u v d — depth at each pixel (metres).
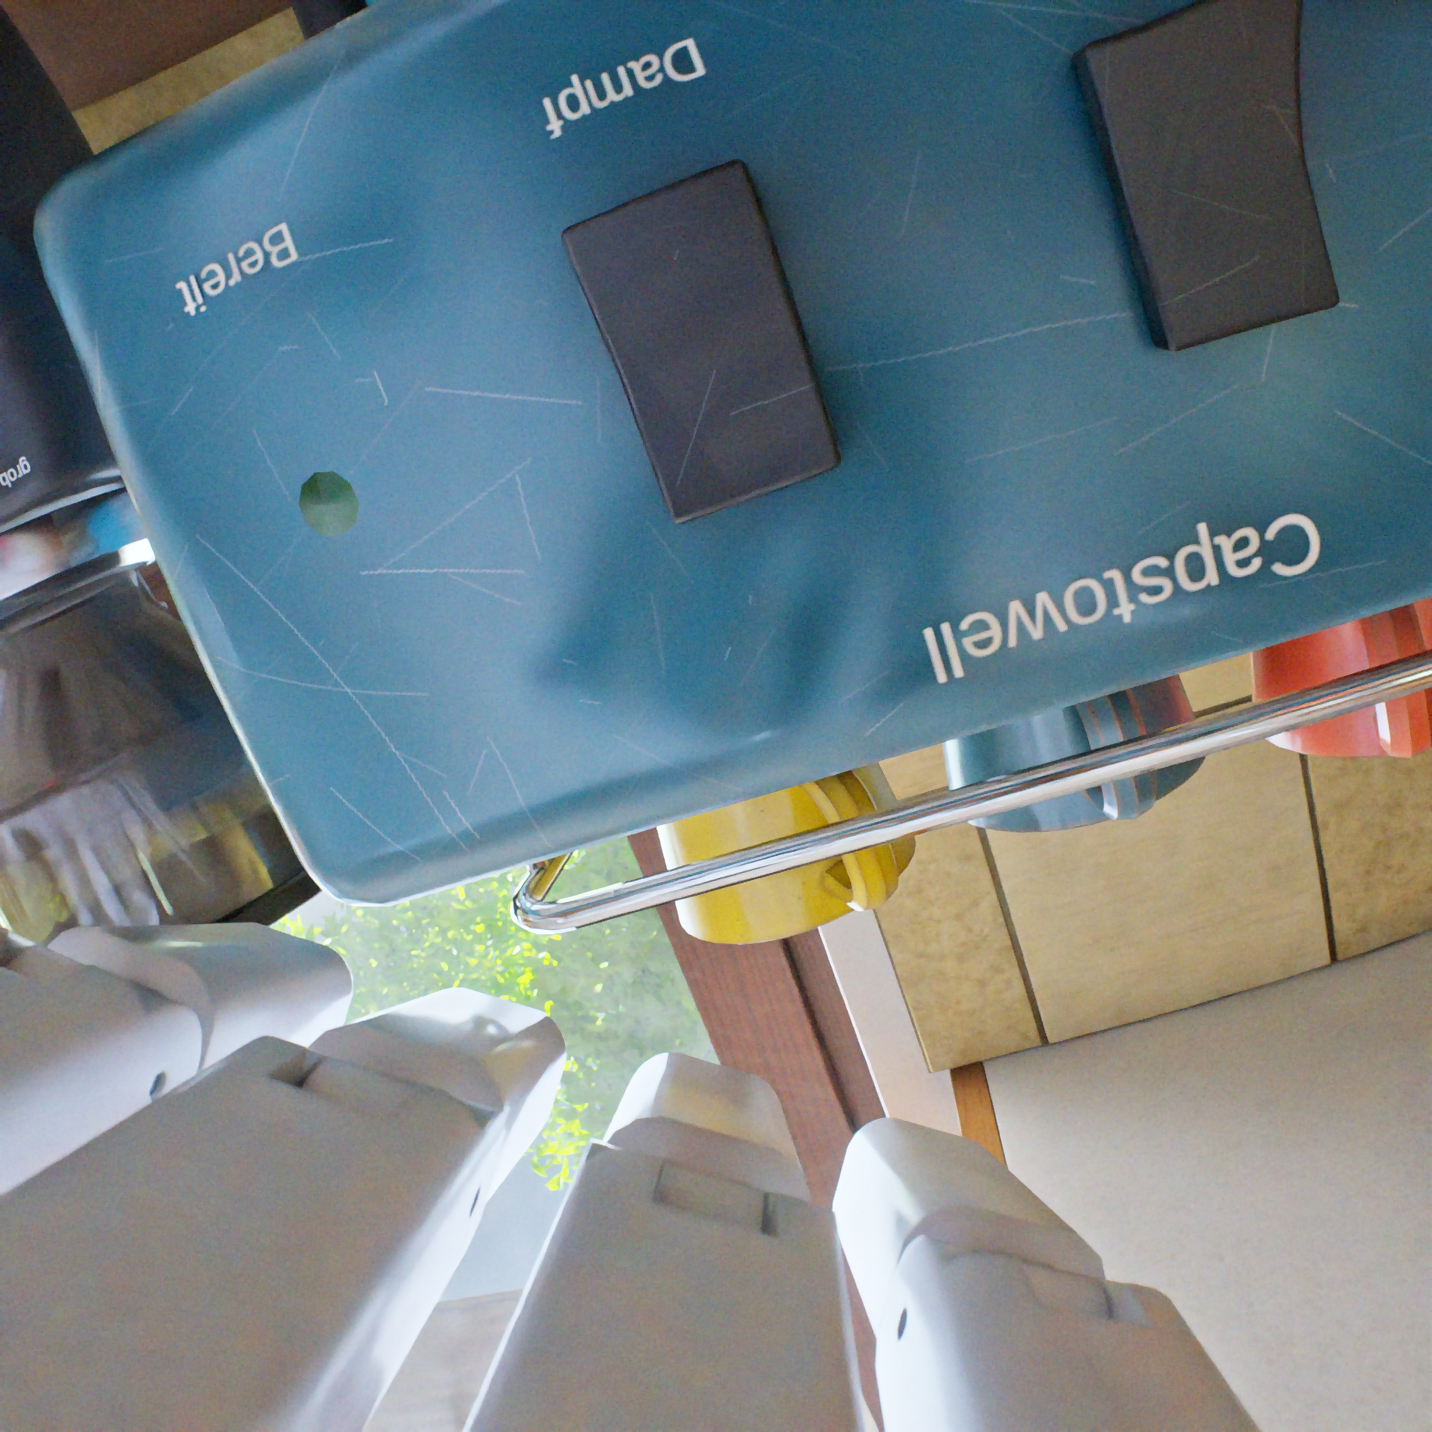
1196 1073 0.461
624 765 0.129
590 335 0.112
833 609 0.119
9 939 0.057
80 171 0.114
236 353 0.117
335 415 0.118
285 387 0.118
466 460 0.118
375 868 0.139
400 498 0.121
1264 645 0.120
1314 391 0.105
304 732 0.132
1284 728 0.134
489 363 0.114
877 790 0.219
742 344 0.106
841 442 0.113
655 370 0.107
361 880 0.140
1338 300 0.097
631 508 0.118
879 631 0.120
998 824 0.221
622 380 0.108
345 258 0.112
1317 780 0.461
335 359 0.116
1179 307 0.099
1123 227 0.102
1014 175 0.102
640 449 0.116
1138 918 0.491
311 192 0.110
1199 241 0.097
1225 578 0.113
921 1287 0.055
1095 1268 0.063
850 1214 0.081
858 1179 0.082
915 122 0.101
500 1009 0.085
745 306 0.104
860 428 0.112
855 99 0.101
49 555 0.271
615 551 0.120
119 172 0.112
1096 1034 0.514
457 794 0.133
